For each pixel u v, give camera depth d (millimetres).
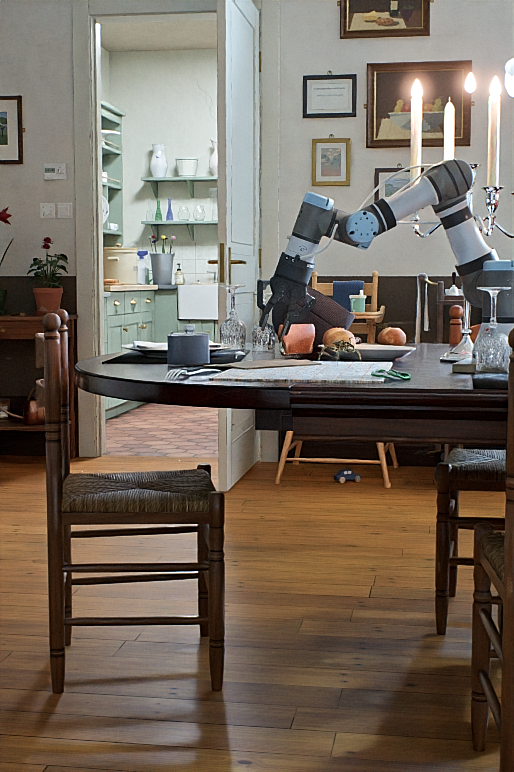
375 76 5464
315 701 2491
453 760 2186
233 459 5038
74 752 2222
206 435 6720
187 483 2678
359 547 3919
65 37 5705
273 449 5727
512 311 2214
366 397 1889
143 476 2786
